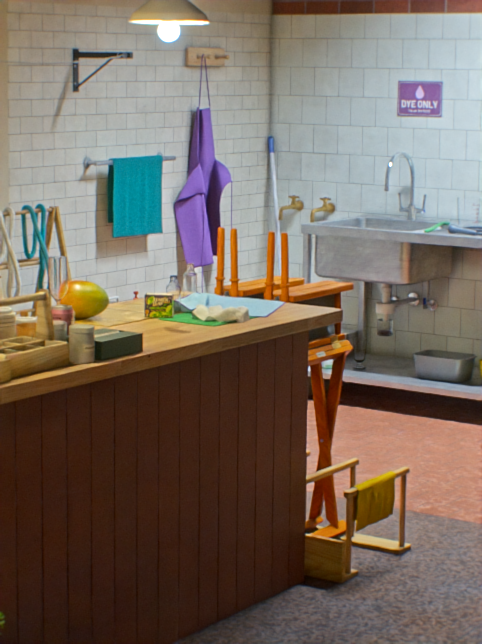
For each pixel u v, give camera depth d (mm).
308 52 8689
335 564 5369
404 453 7156
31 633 4249
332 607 5124
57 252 7526
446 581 5394
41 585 4264
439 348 8466
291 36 8737
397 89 8414
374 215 8586
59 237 7054
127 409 4495
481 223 8238
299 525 5319
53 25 7344
